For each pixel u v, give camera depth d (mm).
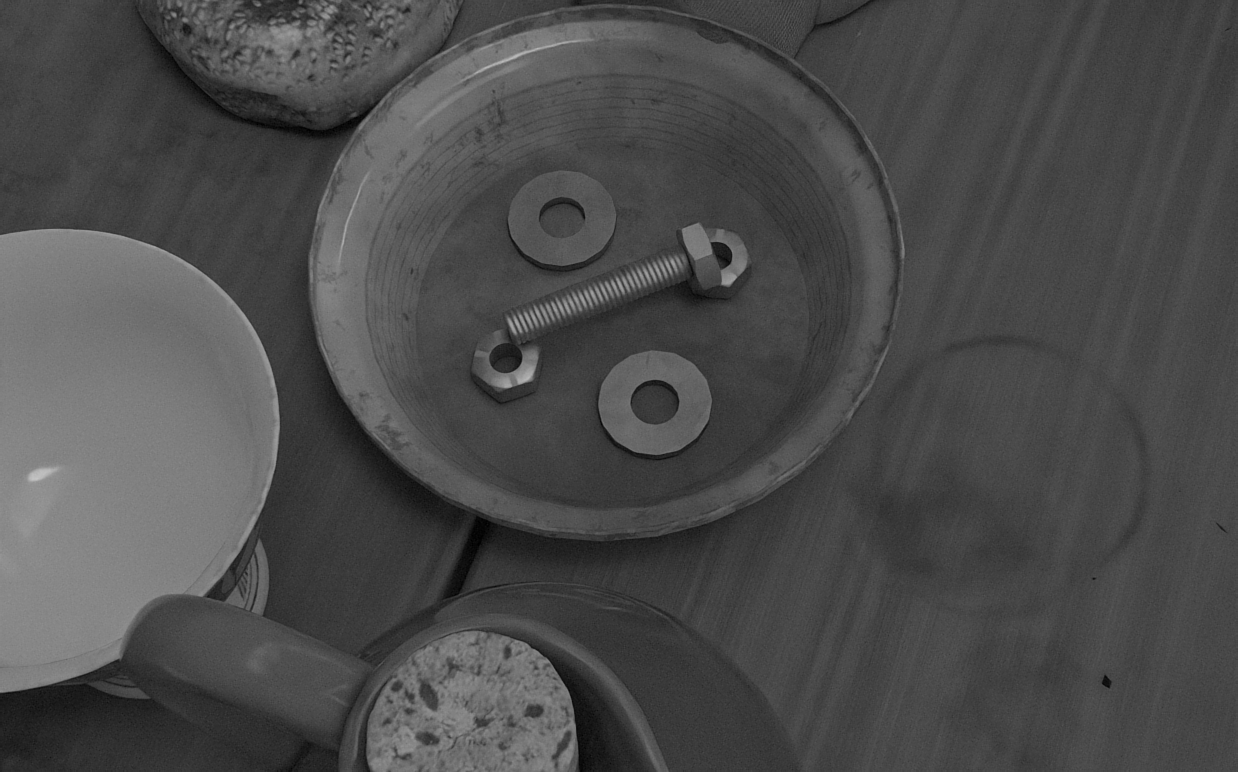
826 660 447
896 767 436
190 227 501
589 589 345
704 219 494
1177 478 464
